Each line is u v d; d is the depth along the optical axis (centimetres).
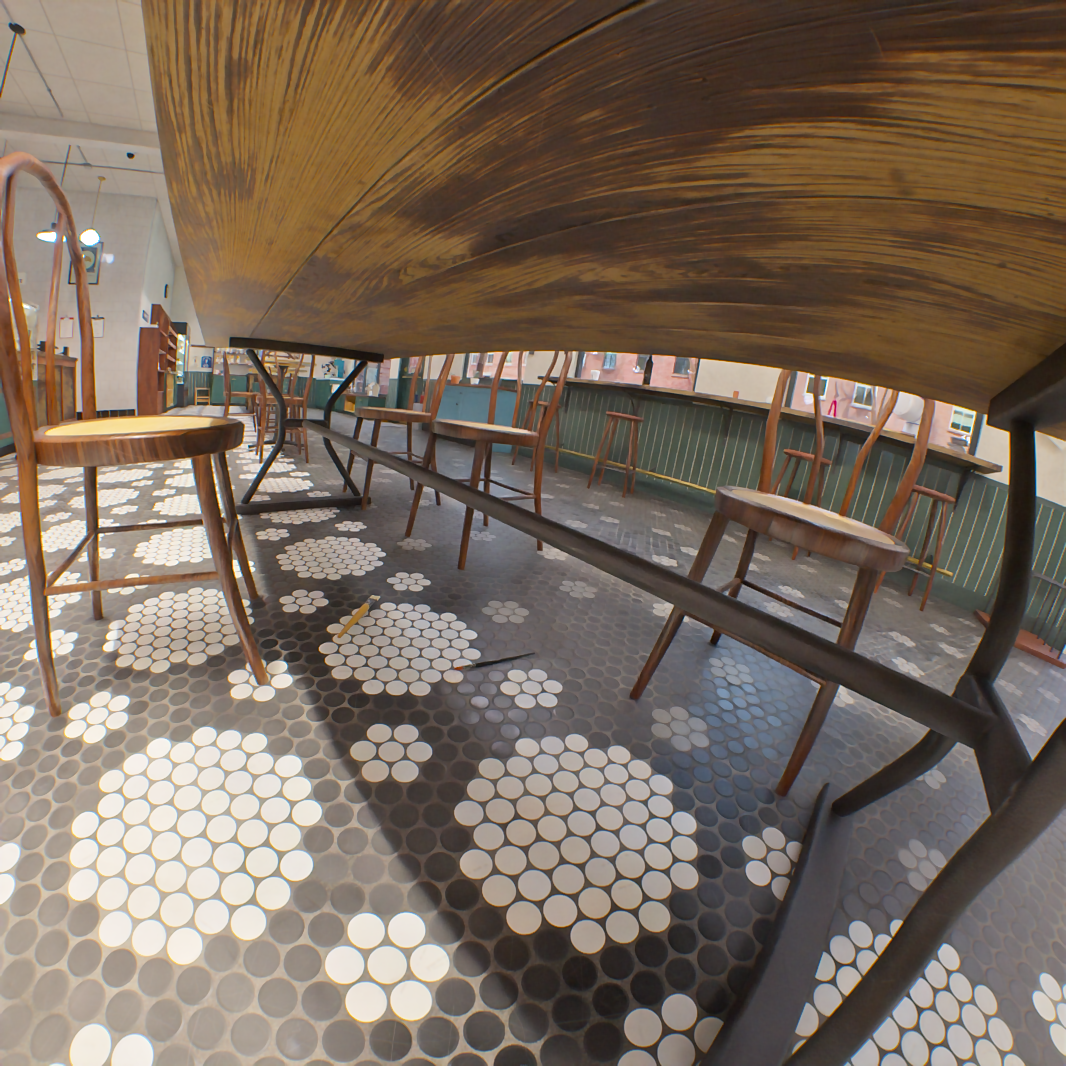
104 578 72.8
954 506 185.4
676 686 84.7
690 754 64.4
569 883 39.8
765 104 11.4
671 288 41.5
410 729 60.8
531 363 454.9
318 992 21.6
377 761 52.9
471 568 130.6
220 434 50.2
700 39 8.8
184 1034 12.5
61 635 49.6
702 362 308.9
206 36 6.9
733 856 44.1
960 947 22.3
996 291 15.6
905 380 43.5
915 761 29.0
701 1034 21.7
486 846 43.4
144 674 51.9
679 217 25.4
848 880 37.7
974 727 18.5
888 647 116.7
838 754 64.6
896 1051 14.2
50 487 118.5
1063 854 27.6
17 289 22.4
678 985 27.3
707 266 33.0
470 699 71.2
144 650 57.1
